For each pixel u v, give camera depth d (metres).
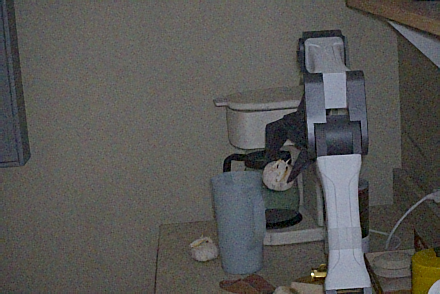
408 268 1.661
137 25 2.077
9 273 2.194
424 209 1.842
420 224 1.886
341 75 1.306
